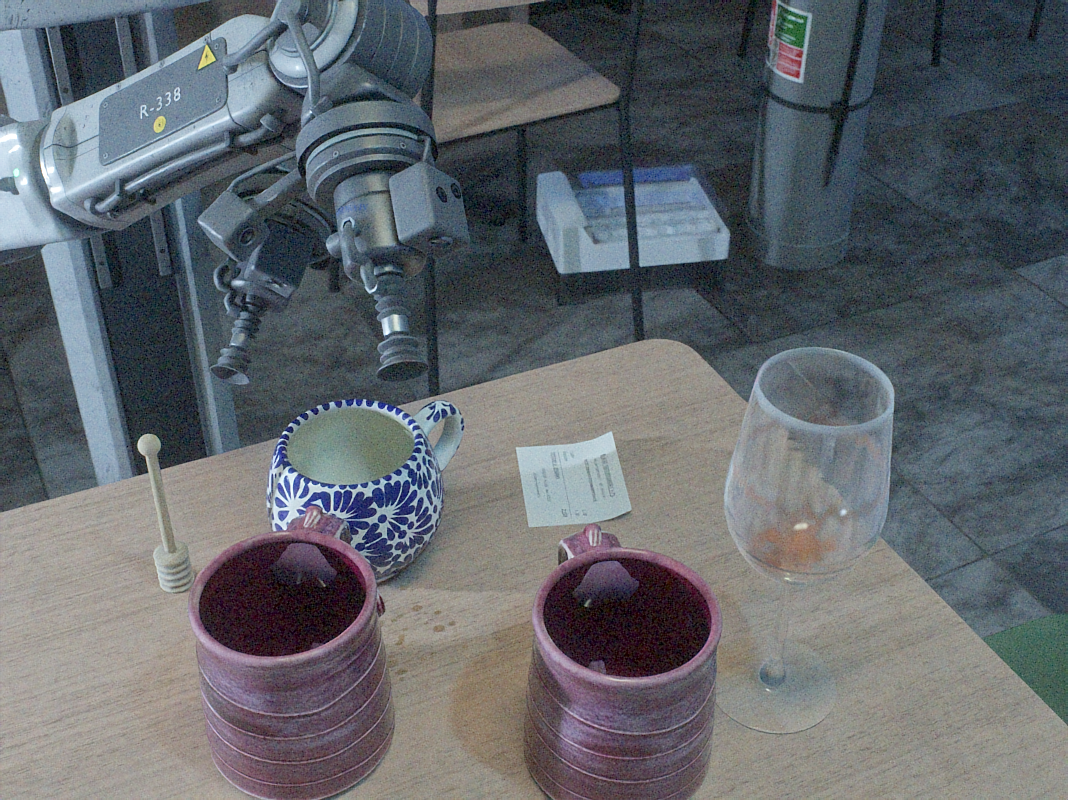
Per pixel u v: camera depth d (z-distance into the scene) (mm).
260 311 823
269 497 763
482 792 668
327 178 628
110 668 731
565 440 899
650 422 916
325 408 788
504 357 2283
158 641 748
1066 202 2765
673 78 3255
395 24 652
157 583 785
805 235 2486
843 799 667
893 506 1982
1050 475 2044
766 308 2418
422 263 634
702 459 884
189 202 1292
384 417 799
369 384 2215
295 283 801
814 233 2484
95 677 725
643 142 2965
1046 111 3134
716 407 931
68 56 1155
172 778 672
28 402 2165
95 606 769
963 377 2251
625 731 612
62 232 762
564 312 2399
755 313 2404
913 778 677
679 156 2911
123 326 1328
